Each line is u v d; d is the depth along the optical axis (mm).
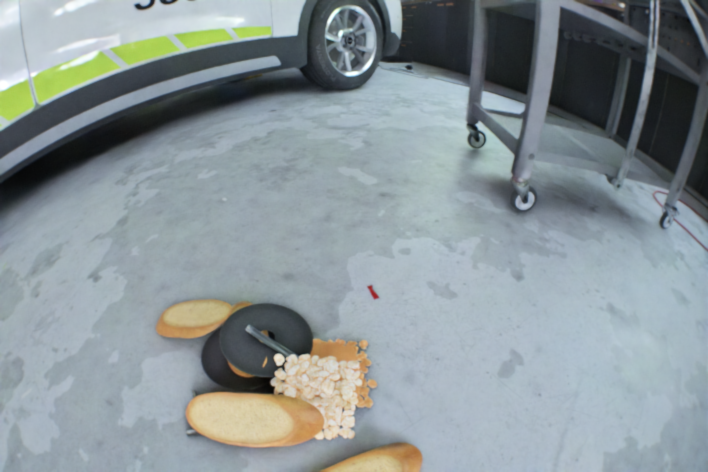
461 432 288
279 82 2263
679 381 238
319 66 1509
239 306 425
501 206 651
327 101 1520
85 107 788
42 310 432
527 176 563
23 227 728
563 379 314
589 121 1539
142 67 875
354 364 331
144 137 1337
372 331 412
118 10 672
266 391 345
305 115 1298
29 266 548
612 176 538
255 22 1111
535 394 308
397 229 592
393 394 336
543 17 346
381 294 464
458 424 296
